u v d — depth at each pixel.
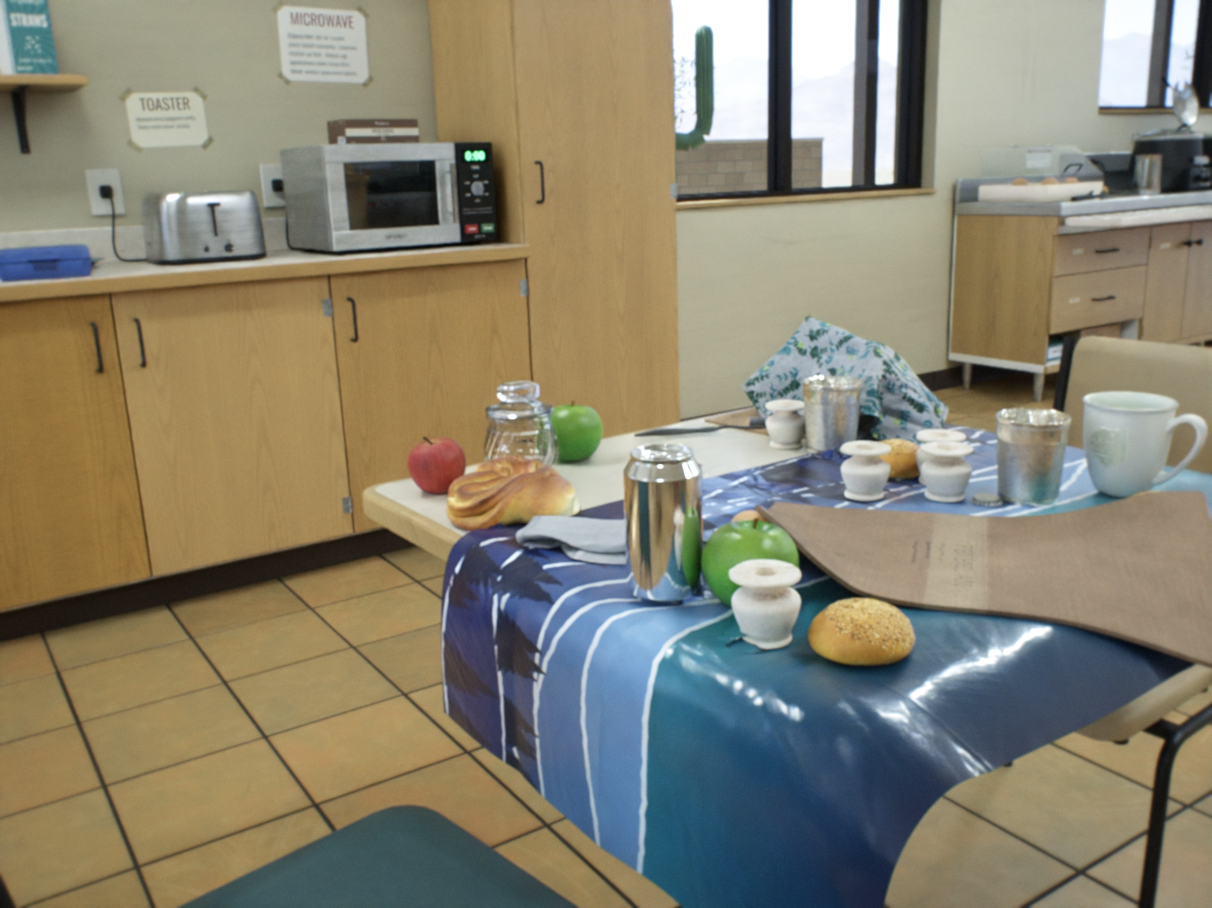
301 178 3.168
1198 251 5.378
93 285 2.618
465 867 1.065
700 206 4.315
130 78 3.124
